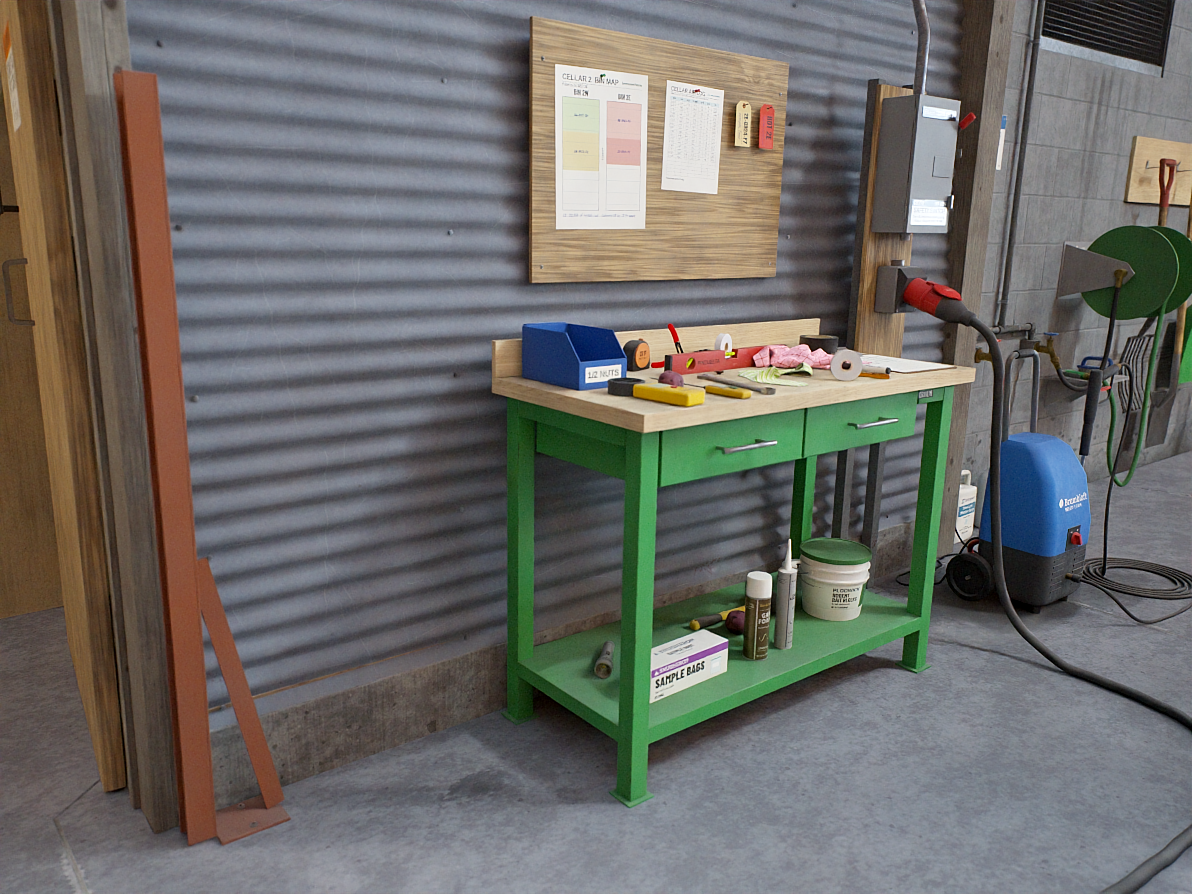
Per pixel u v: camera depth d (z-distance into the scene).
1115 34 4.789
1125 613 3.289
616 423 1.960
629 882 1.887
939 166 2.971
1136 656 2.956
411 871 1.907
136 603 1.897
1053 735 2.479
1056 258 4.355
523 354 2.300
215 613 1.931
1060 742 2.446
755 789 2.207
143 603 1.905
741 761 2.321
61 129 1.869
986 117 3.434
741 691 2.317
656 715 2.188
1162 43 4.635
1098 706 2.637
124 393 1.810
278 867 1.914
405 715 2.356
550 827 2.053
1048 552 3.175
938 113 2.916
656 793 2.183
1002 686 2.738
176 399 1.780
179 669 1.880
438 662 2.390
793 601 2.524
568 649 2.519
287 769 2.182
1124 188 4.633
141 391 1.828
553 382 2.218
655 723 2.153
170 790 2.013
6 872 1.894
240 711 2.005
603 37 2.388
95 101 1.693
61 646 2.876
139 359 1.815
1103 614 3.283
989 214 3.568
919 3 2.916
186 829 2.009
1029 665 2.875
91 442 1.976
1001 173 3.938
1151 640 3.077
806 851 1.993
